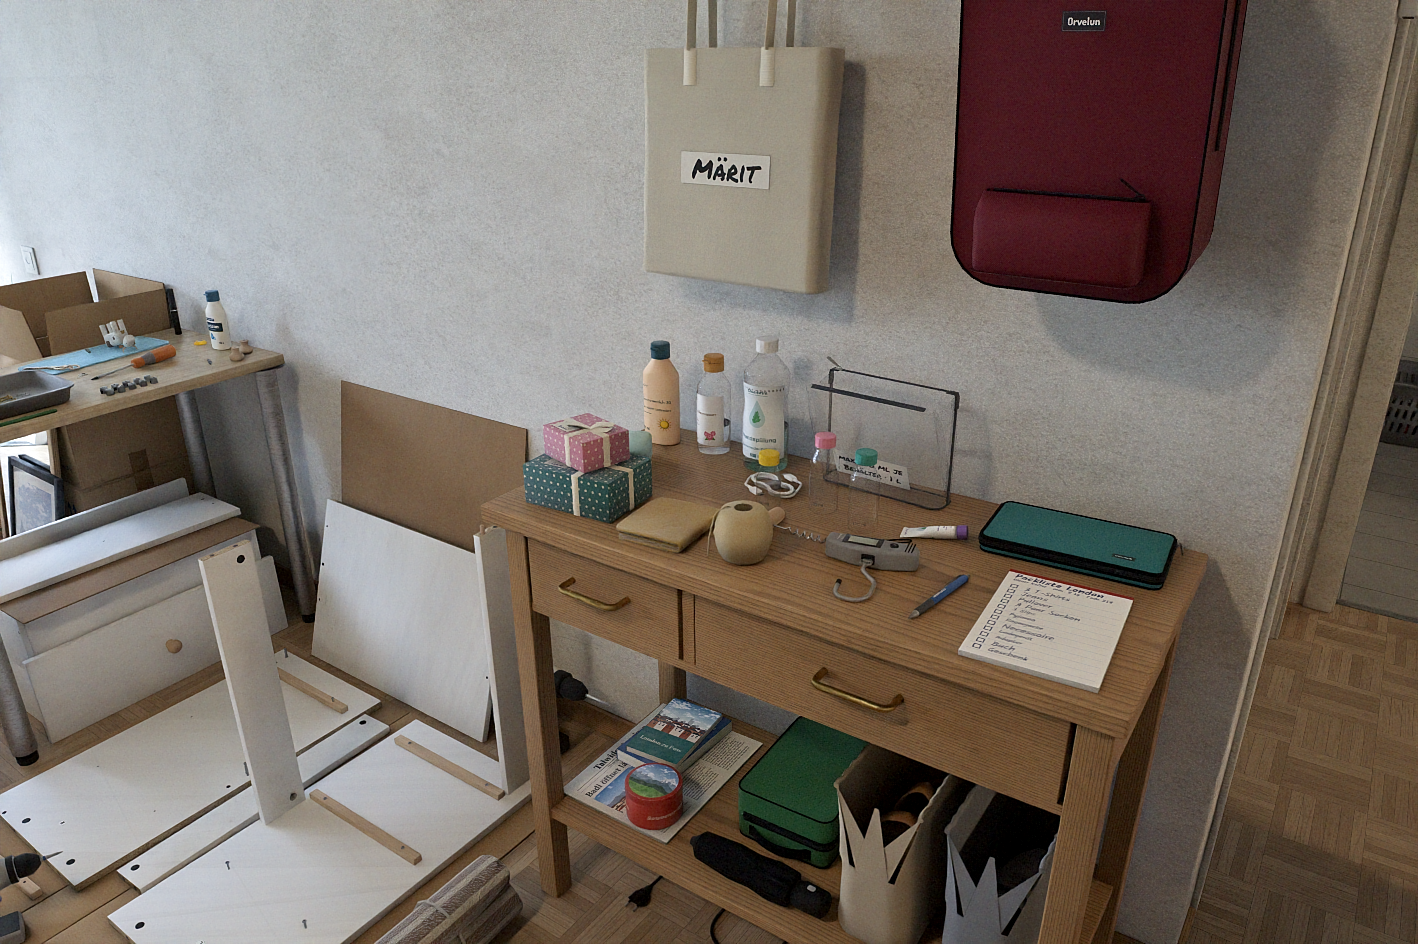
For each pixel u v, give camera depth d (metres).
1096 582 1.225
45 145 2.795
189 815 1.895
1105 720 0.988
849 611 1.166
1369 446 2.426
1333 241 1.118
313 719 2.178
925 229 1.394
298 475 2.563
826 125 1.341
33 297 2.722
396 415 2.218
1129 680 1.032
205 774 2.006
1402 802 1.932
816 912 1.415
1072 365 1.338
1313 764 2.046
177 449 2.750
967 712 1.116
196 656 2.373
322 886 1.733
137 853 1.815
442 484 2.169
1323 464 2.510
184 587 2.343
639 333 1.753
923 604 1.161
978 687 1.061
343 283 2.193
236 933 1.634
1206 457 1.277
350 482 2.354
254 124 2.194
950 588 1.197
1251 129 1.129
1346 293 1.237
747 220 1.437
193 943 1.614
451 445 2.132
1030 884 1.195
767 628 1.246
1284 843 1.839
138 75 2.402
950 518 1.397
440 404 2.134
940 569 1.259
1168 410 1.285
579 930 1.674
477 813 1.907
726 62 1.387
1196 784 1.429
